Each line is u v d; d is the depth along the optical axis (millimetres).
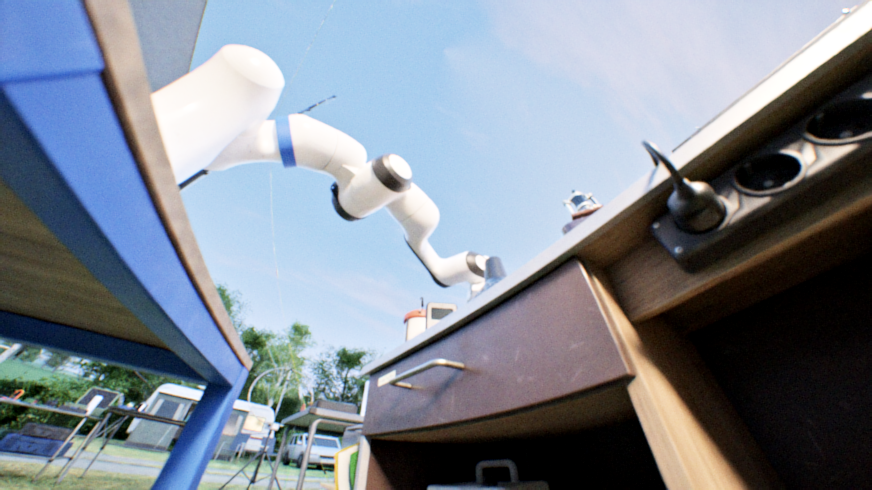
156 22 1011
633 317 231
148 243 103
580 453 502
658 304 217
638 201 216
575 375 199
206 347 181
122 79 67
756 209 150
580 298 234
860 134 121
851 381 251
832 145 123
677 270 215
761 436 299
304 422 1172
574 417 287
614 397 208
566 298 248
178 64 1155
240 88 296
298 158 463
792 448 267
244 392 18967
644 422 150
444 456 487
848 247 274
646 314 224
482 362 297
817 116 135
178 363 242
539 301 275
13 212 100
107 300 170
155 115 85
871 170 120
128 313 186
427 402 337
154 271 111
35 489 1226
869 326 258
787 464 262
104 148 71
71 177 63
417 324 599
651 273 236
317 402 929
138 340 234
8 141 50
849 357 262
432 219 707
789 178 148
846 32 117
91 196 71
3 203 96
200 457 195
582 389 188
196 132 262
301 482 715
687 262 186
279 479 4131
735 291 346
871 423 222
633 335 214
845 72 127
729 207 165
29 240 116
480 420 268
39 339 192
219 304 188
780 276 322
